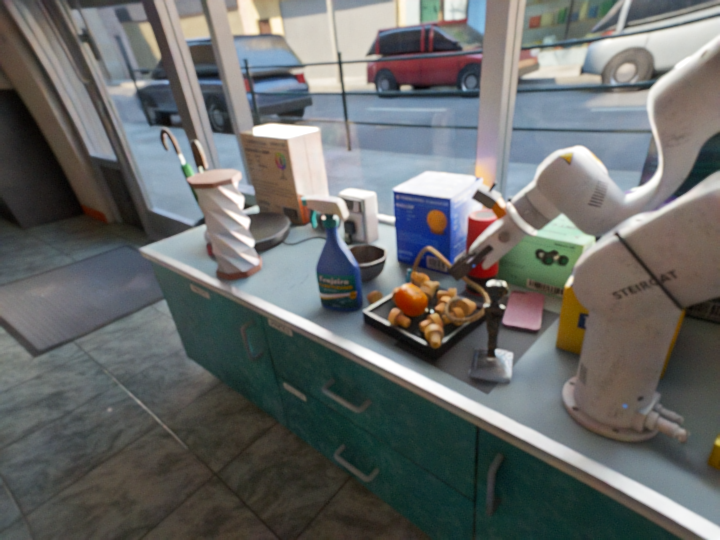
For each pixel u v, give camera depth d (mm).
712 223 382
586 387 626
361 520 1096
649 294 439
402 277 1074
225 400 1512
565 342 771
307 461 1260
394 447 902
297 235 1386
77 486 1281
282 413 1238
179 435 1395
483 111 1082
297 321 936
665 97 486
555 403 676
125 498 1224
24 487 1311
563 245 875
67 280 2477
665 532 557
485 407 678
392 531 1066
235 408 1473
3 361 1858
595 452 597
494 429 655
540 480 657
